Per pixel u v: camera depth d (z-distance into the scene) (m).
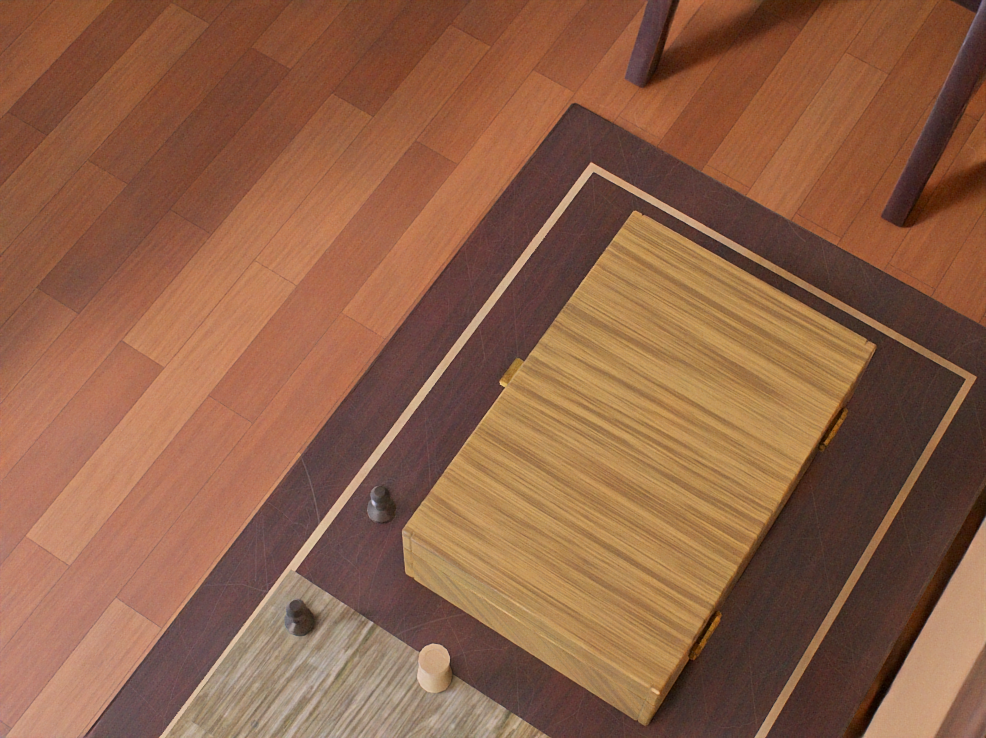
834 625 1.184
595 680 1.130
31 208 2.185
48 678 1.916
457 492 1.130
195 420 2.060
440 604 1.184
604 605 1.098
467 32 2.323
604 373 1.171
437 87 2.282
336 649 1.168
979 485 1.233
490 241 1.313
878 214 2.209
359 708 1.150
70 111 2.252
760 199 2.216
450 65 2.298
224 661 1.162
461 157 2.234
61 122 2.244
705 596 1.102
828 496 1.226
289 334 2.114
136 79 2.277
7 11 2.321
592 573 1.107
